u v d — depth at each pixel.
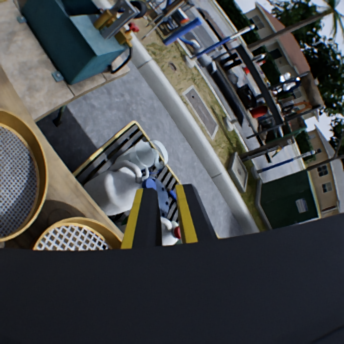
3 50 0.467
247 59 3.504
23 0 0.526
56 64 0.635
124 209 0.735
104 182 0.710
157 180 1.154
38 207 0.292
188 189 0.095
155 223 0.073
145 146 0.977
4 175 0.290
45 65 0.608
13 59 0.501
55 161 0.381
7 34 0.477
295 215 3.092
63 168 0.392
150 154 0.990
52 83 0.623
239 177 2.859
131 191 0.703
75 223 0.368
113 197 0.705
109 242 0.408
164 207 1.135
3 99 0.306
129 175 0.777
